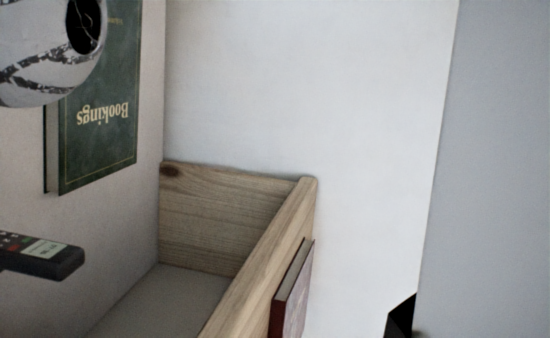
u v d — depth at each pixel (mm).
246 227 1153
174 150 1202
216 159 1182
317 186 1120
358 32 1027
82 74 569
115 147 914
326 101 1082
